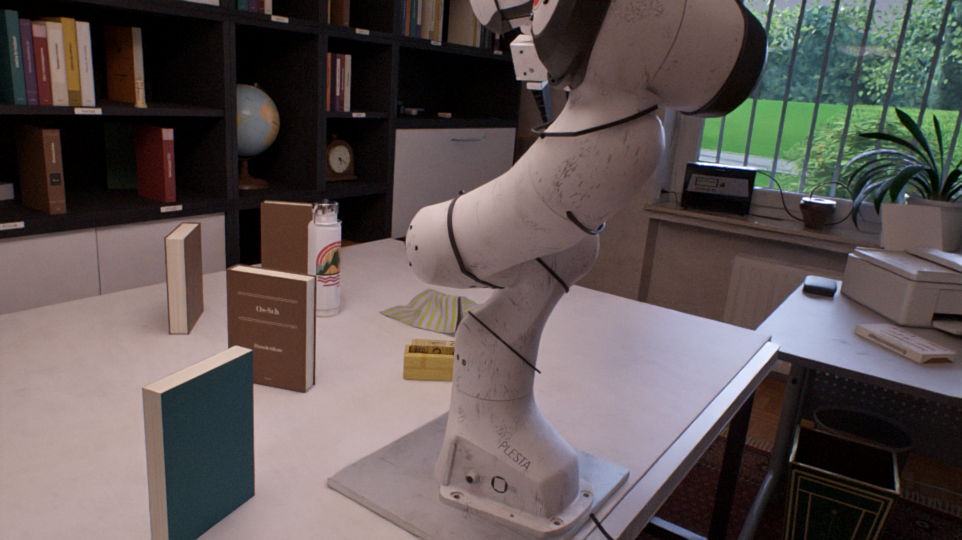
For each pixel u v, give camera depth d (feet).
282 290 3.706
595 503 2.947
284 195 7.160
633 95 1.944
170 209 6.131
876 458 6.841
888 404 7.800
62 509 2.709
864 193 9.464
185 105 6.564
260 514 2.770
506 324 2.775
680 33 1.841
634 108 1.946
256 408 3.629
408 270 6.482
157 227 6.119
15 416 3.367
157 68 6.897
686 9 1.839
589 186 2.015
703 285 11.722
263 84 7.722
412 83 10.277
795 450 6.631
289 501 2.868
